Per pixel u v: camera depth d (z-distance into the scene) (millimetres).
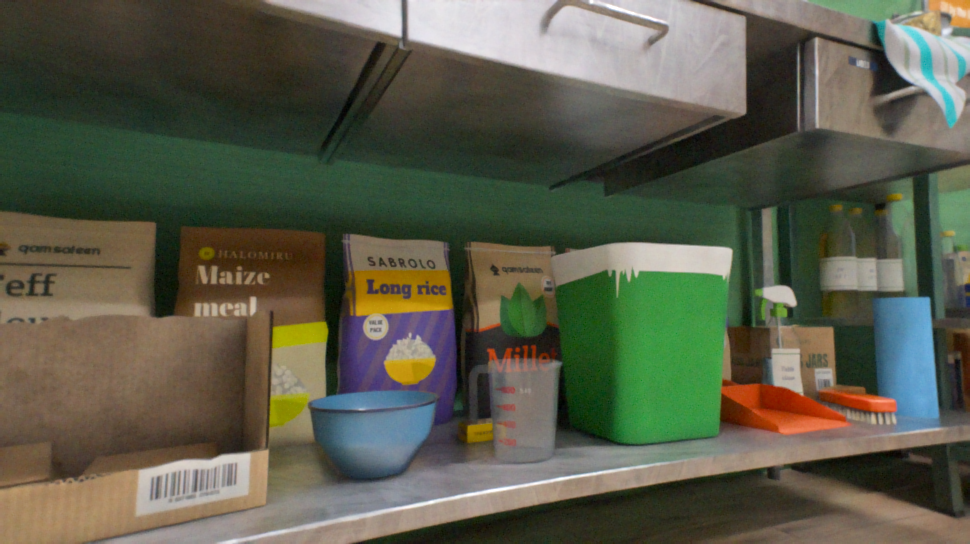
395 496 638
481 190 1312
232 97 794
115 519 561
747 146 1022
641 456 806
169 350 814
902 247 2060
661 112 851
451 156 1063
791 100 950
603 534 1199
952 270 1681
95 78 749
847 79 949
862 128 961
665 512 1334
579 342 962
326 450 698
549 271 1187
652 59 761
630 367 862
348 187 1170
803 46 960
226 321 849
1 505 526
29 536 534
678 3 788
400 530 603
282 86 753
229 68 705
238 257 922
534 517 1298
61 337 759
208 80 741
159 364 808
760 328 1377
